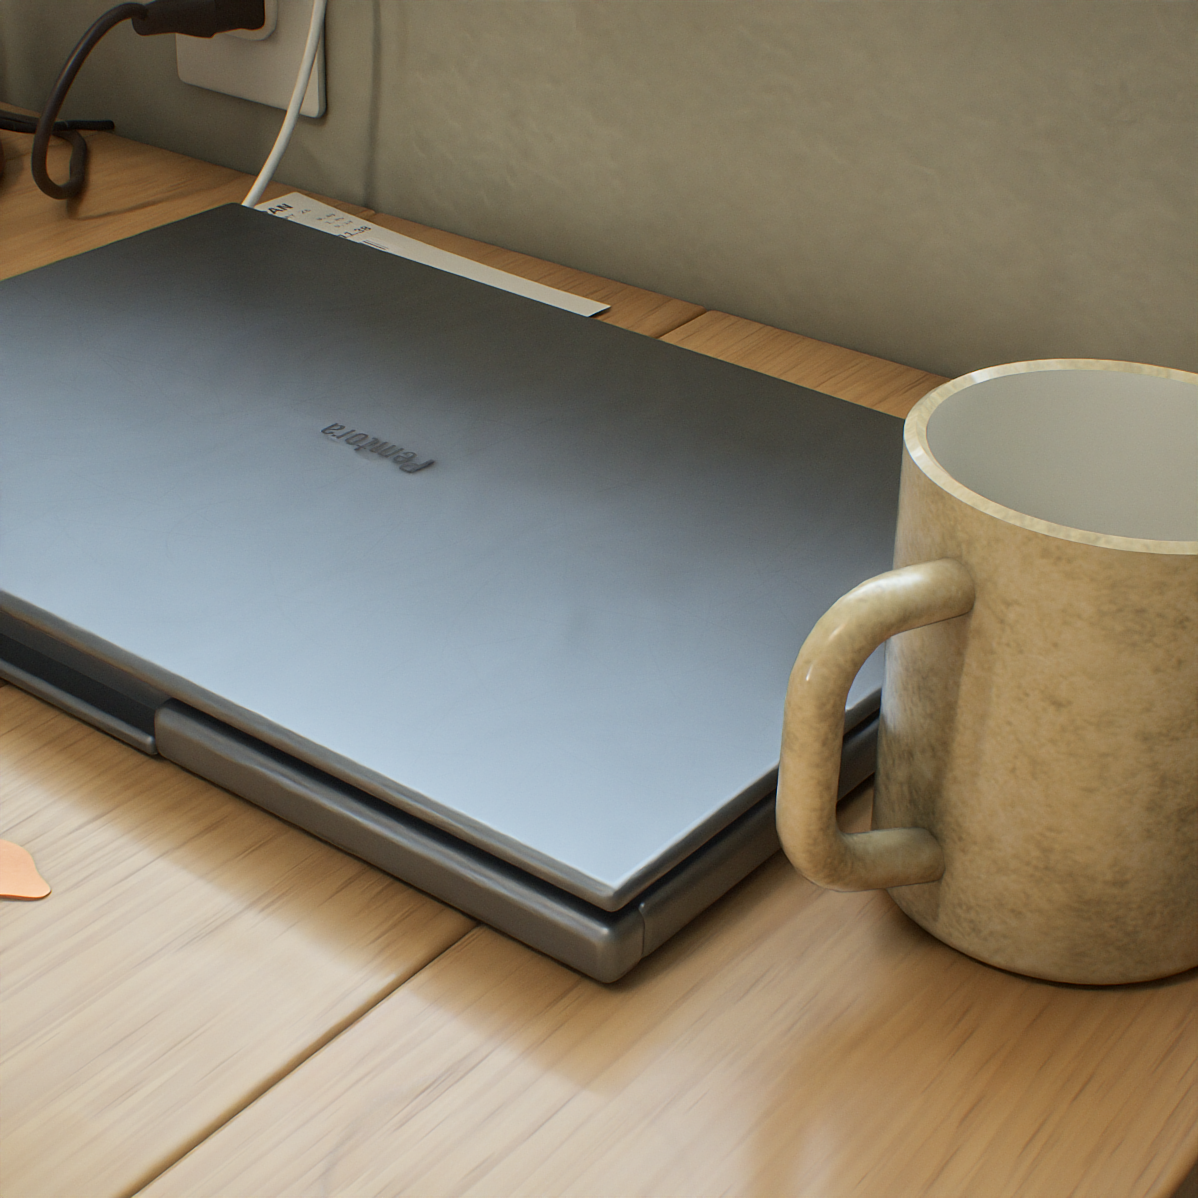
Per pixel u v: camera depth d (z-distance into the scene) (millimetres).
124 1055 406
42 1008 417
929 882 434
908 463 414
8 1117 391
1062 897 419
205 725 473
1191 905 423
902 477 420
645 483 558
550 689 472
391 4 763
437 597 504
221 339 628
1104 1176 388
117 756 490
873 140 674
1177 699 396
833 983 431
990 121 650
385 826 446
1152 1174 388
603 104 728
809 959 437
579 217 751
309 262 682
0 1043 408
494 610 500
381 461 564
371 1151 387
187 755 477
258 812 474
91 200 798
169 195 805
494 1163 385
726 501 551
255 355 619
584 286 742
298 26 785
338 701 465
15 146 847
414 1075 404
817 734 393
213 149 840
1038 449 457
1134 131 625
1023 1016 424
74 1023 413
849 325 705
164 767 487
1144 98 620
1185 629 389
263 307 649
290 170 821
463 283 671
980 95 648
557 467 564
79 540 522
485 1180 382
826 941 442
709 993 427
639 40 710
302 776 458
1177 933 426
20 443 566
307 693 467
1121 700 396
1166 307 640
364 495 547
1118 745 401
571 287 741
